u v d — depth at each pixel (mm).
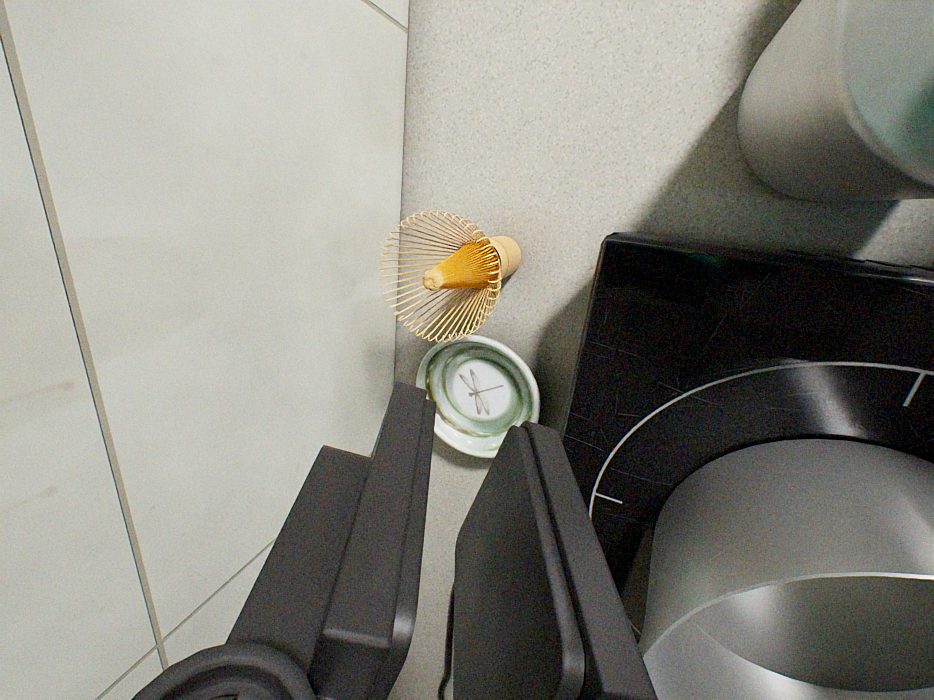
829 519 135
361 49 224
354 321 274
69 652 154
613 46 220
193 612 204
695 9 203
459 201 279
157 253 151
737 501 165
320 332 245
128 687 180
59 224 124
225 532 212
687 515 183
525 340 290
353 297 267
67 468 140
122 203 138
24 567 135
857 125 103
